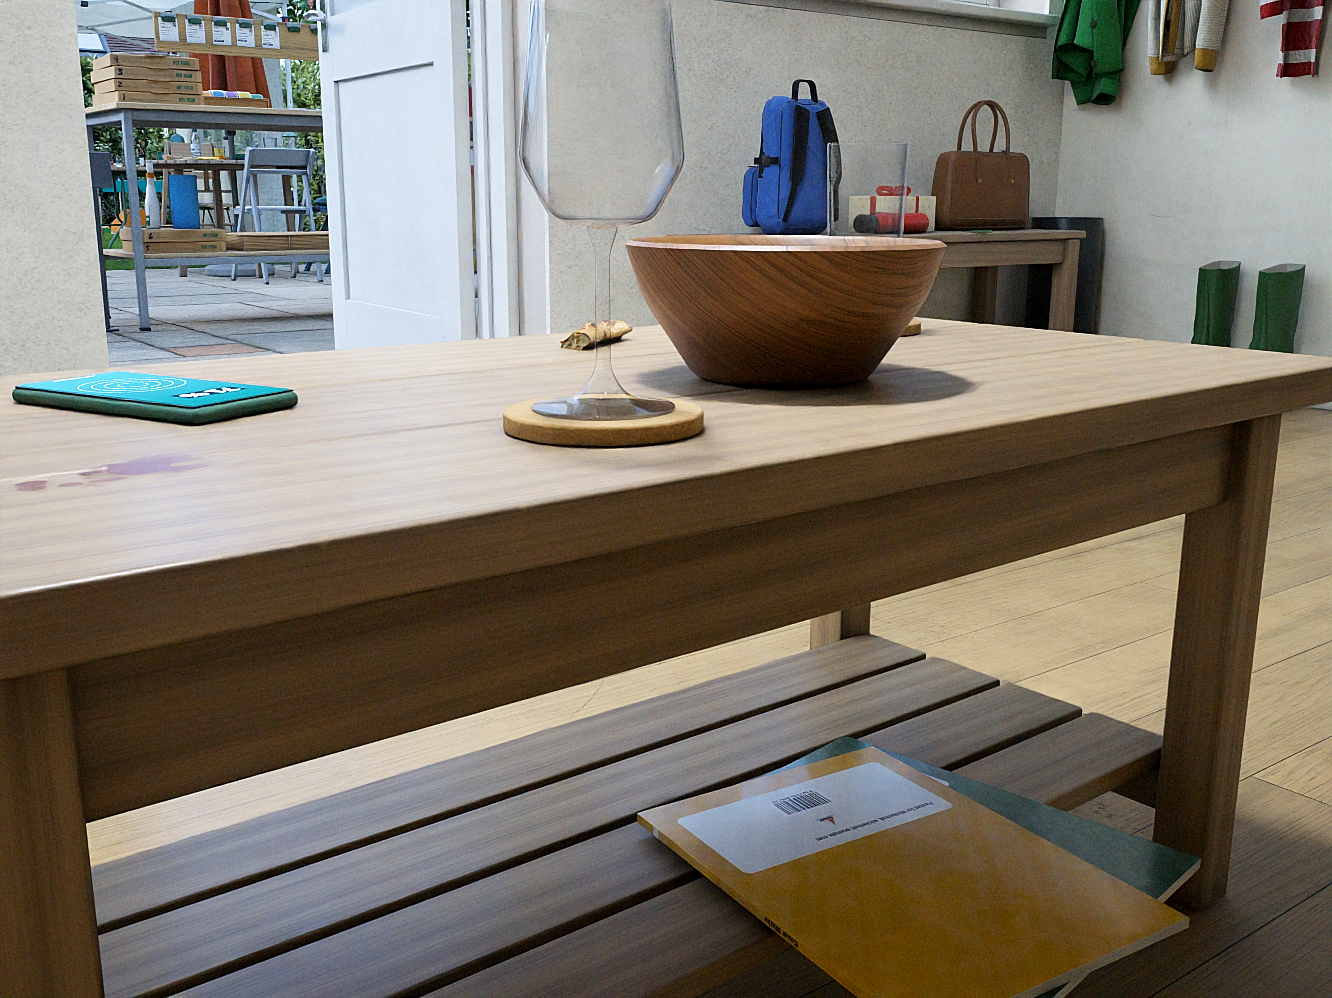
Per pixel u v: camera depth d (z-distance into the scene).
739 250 0.713
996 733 1.038
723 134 3.125
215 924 0.764
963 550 0.743
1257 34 3.372
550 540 0.498
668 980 0.711
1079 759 0.991
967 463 0.654
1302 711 1.392
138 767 0.460
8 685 0.415
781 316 0.730
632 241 0.783
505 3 2.862
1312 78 3.275
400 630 0.517
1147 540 2.079
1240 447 0.918
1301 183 3.333
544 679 0.568
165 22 5.534
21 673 0.385
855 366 0.772
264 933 0.755
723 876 0.792
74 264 2.308
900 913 0.752
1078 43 3.589
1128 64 3.679
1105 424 0.728
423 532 0.462
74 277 2.312
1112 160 3.761
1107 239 3.810
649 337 1.049
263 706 0.486
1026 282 3.922
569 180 2.891
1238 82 3.430
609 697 1.424
